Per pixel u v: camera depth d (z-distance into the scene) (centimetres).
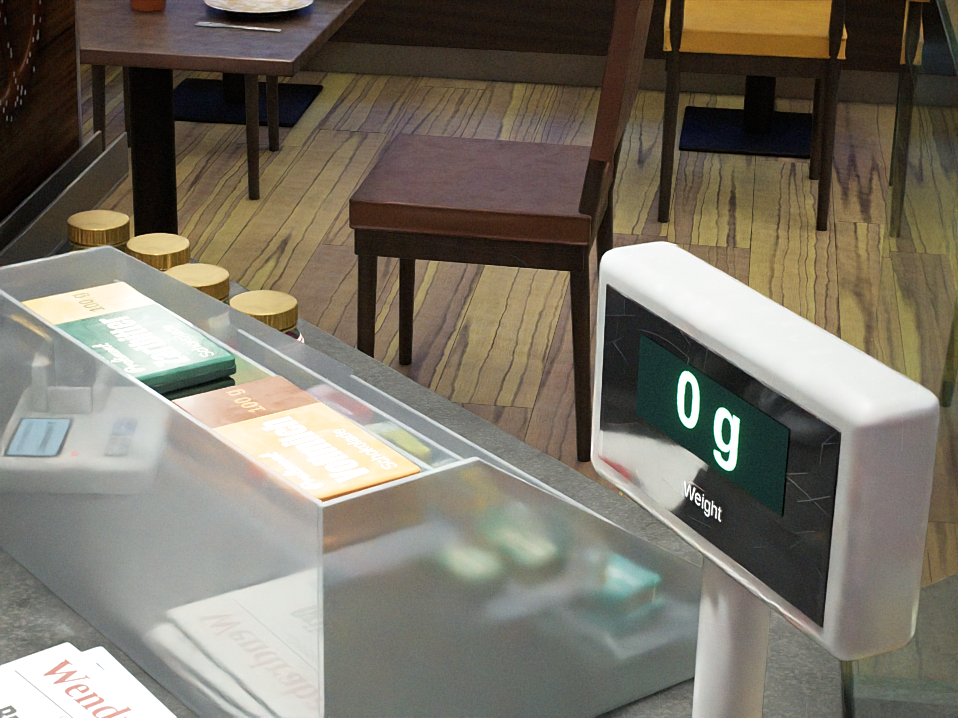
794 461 74.9
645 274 82.8
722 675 83.3
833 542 73.6
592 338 435.1
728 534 79.6
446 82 615.6
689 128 573.0
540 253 366.7
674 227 500.6
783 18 499.0
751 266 476.9
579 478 163.0
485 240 367.5
